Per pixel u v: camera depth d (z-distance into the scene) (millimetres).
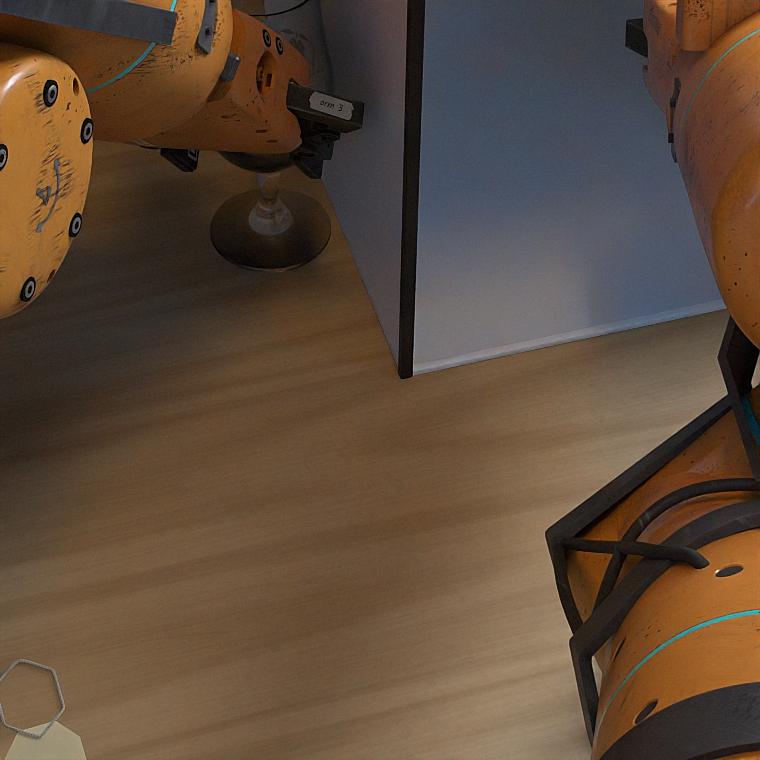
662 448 693
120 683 893
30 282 701
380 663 902
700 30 704
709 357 1035
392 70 898
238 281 1070
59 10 663
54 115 684
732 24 703
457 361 1026
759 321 594
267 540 949
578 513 691
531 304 1054
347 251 1087
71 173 709
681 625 513
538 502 967
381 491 971
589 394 1017
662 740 438
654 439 996
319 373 1024
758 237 583
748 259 586
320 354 1034
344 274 1075
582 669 567
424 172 1126
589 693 567
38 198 688
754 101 610
